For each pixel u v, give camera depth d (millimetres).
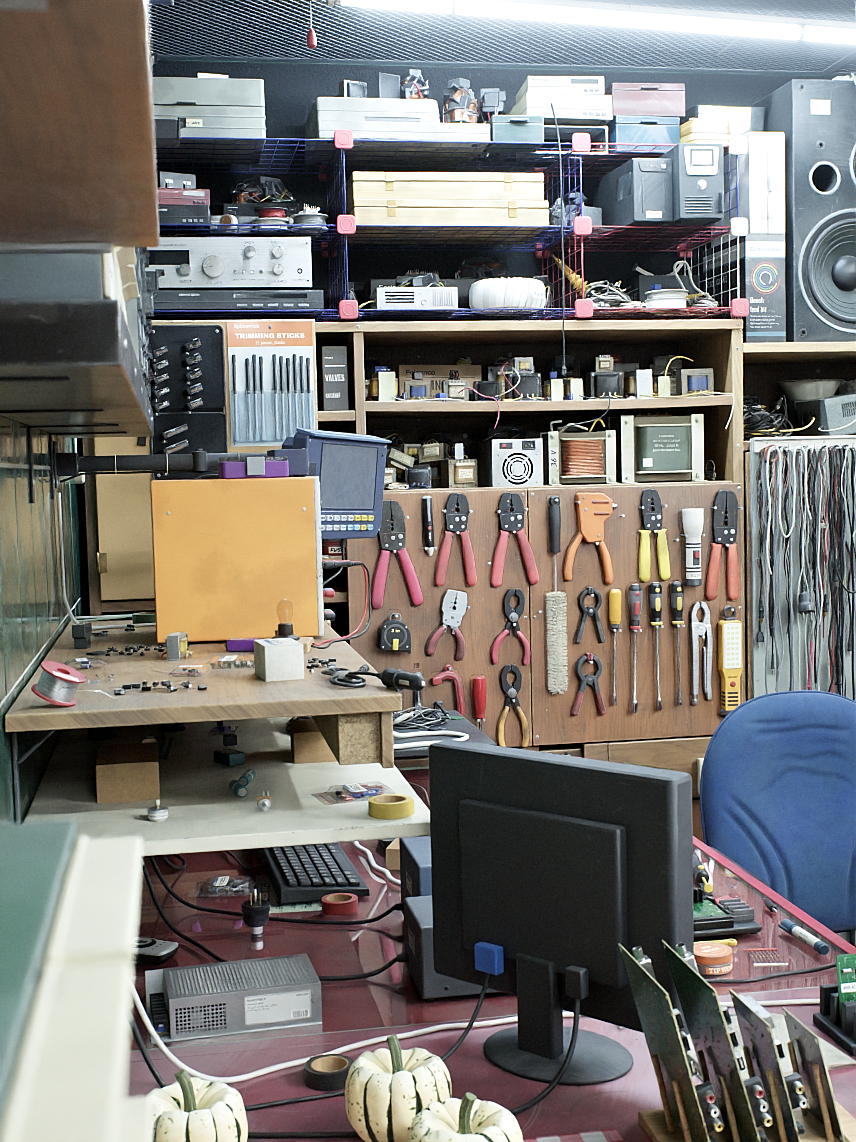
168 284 3032
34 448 2109
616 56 3399
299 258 3072
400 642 3090
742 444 3255
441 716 3061
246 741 2241
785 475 3227
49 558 2291
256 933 2013
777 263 3250
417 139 3098
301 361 3039
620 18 2895
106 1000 291
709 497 3229
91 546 3016
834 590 3262
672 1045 1302
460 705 3144
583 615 3181
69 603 2681
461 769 1624
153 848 1647
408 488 3161
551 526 3148
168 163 3333
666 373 3467
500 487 3167
